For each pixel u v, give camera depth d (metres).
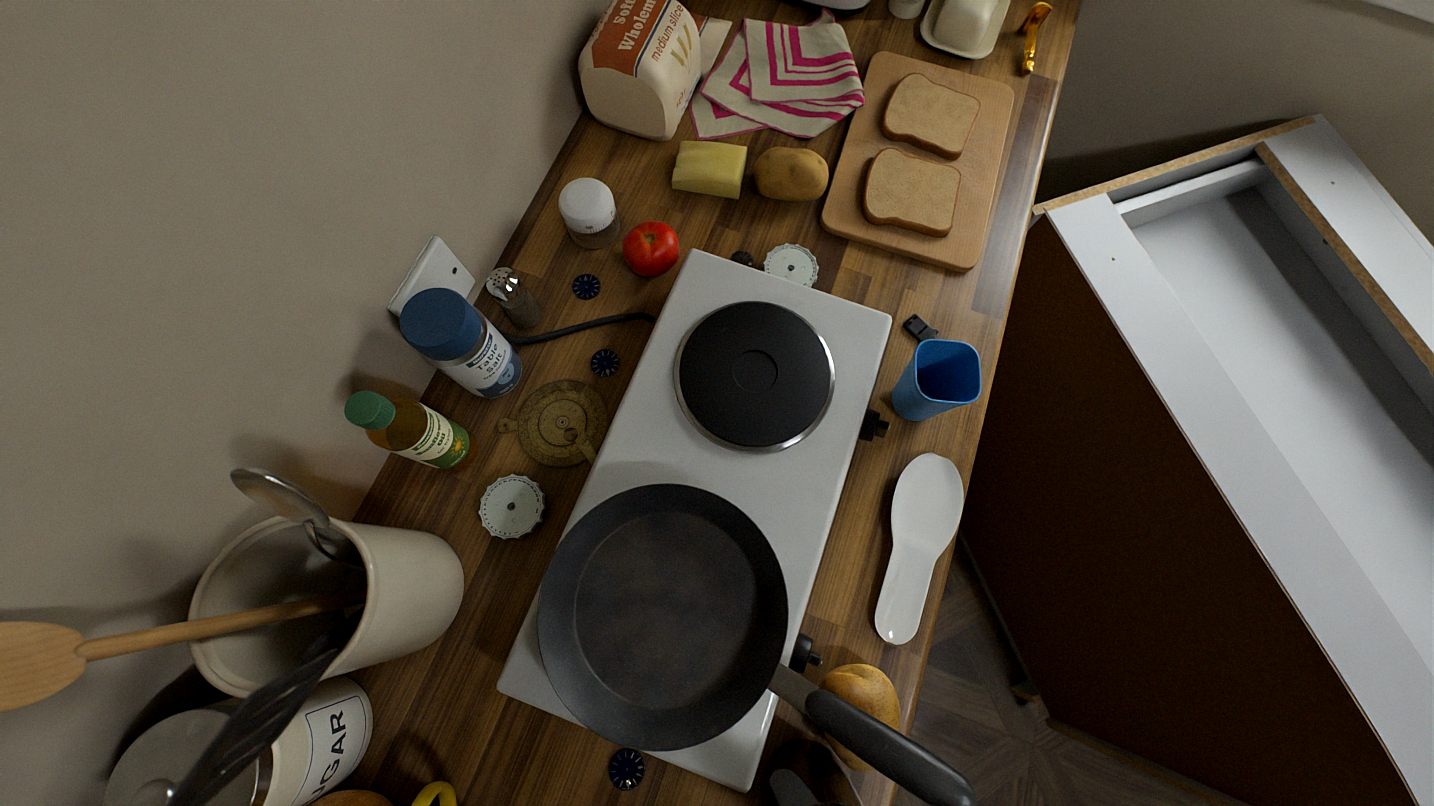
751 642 0.461
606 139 0.712
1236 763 0.792
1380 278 0.776
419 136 0.475
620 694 0.447
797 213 0.687
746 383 0.536
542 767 0.502
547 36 0.599
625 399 0.537
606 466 0.516
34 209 0.267
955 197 0.672
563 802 0.494
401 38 0.426
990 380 0.631
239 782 0.378
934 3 0.781
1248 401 0.827
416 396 0.593
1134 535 0.828
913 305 0.654
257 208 0.365
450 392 0.605
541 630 0.428
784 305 0.571
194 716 0.389
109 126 0.283
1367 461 0.806
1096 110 0.988
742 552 0.483
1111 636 0.954
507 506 0.551
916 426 0.610
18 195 0.260
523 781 0.498
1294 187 0.826
